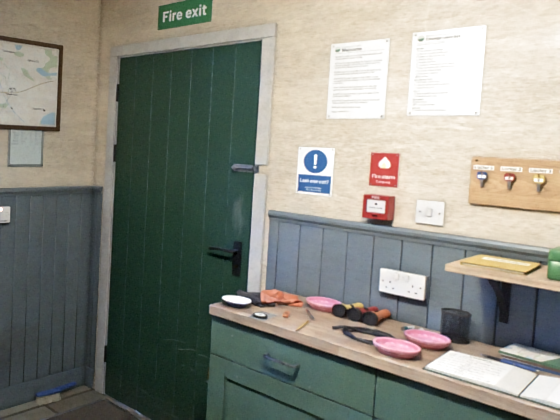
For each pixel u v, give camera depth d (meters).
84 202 3.390
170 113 2.952
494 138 1.862
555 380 1.550
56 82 3.199
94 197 3.413
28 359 3.218
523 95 1.803
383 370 1.697
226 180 2.682
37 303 3.229
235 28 2.641
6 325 3.110
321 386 1.866
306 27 2.369
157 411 3.028
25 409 3.146
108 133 3.305
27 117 3.095
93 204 3.420
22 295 3.161
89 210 3.418
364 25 2.185
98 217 3.385
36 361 3.253
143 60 3.102
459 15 1.939
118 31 3.256
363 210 2.138
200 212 2.802
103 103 3.358
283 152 2.452
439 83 1.984
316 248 2.330
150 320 3.066
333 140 2.281
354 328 1.928
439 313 1.982
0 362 3.103
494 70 1.862
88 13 3.316
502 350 1.731
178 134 2.910
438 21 1.989
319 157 2.322
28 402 3.229
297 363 1.929
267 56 2.496
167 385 2.973
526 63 1.797
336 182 2.272
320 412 1.869
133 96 3.163
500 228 1.850
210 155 2.754
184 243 2.881
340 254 2.253
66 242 3.327
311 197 2.354
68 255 3.343
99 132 3.387
